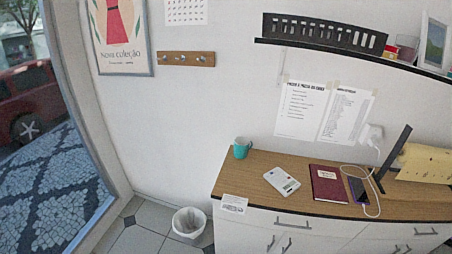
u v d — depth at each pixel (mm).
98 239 1105
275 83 712
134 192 1560
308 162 815
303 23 564
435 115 546
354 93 635
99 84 969
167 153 1111
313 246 715
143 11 662
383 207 549
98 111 1073
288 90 711
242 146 782
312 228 634
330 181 678
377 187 632
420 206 516
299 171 760
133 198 1541
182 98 866
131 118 1039
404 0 400
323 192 628
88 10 713
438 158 483
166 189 1353
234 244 874
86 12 715
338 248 686
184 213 1216
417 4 386
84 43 839
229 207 597
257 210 645
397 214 508
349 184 671
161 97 896
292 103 735
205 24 655
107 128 1168
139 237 1206
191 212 1234
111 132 1177
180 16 658
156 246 1161
